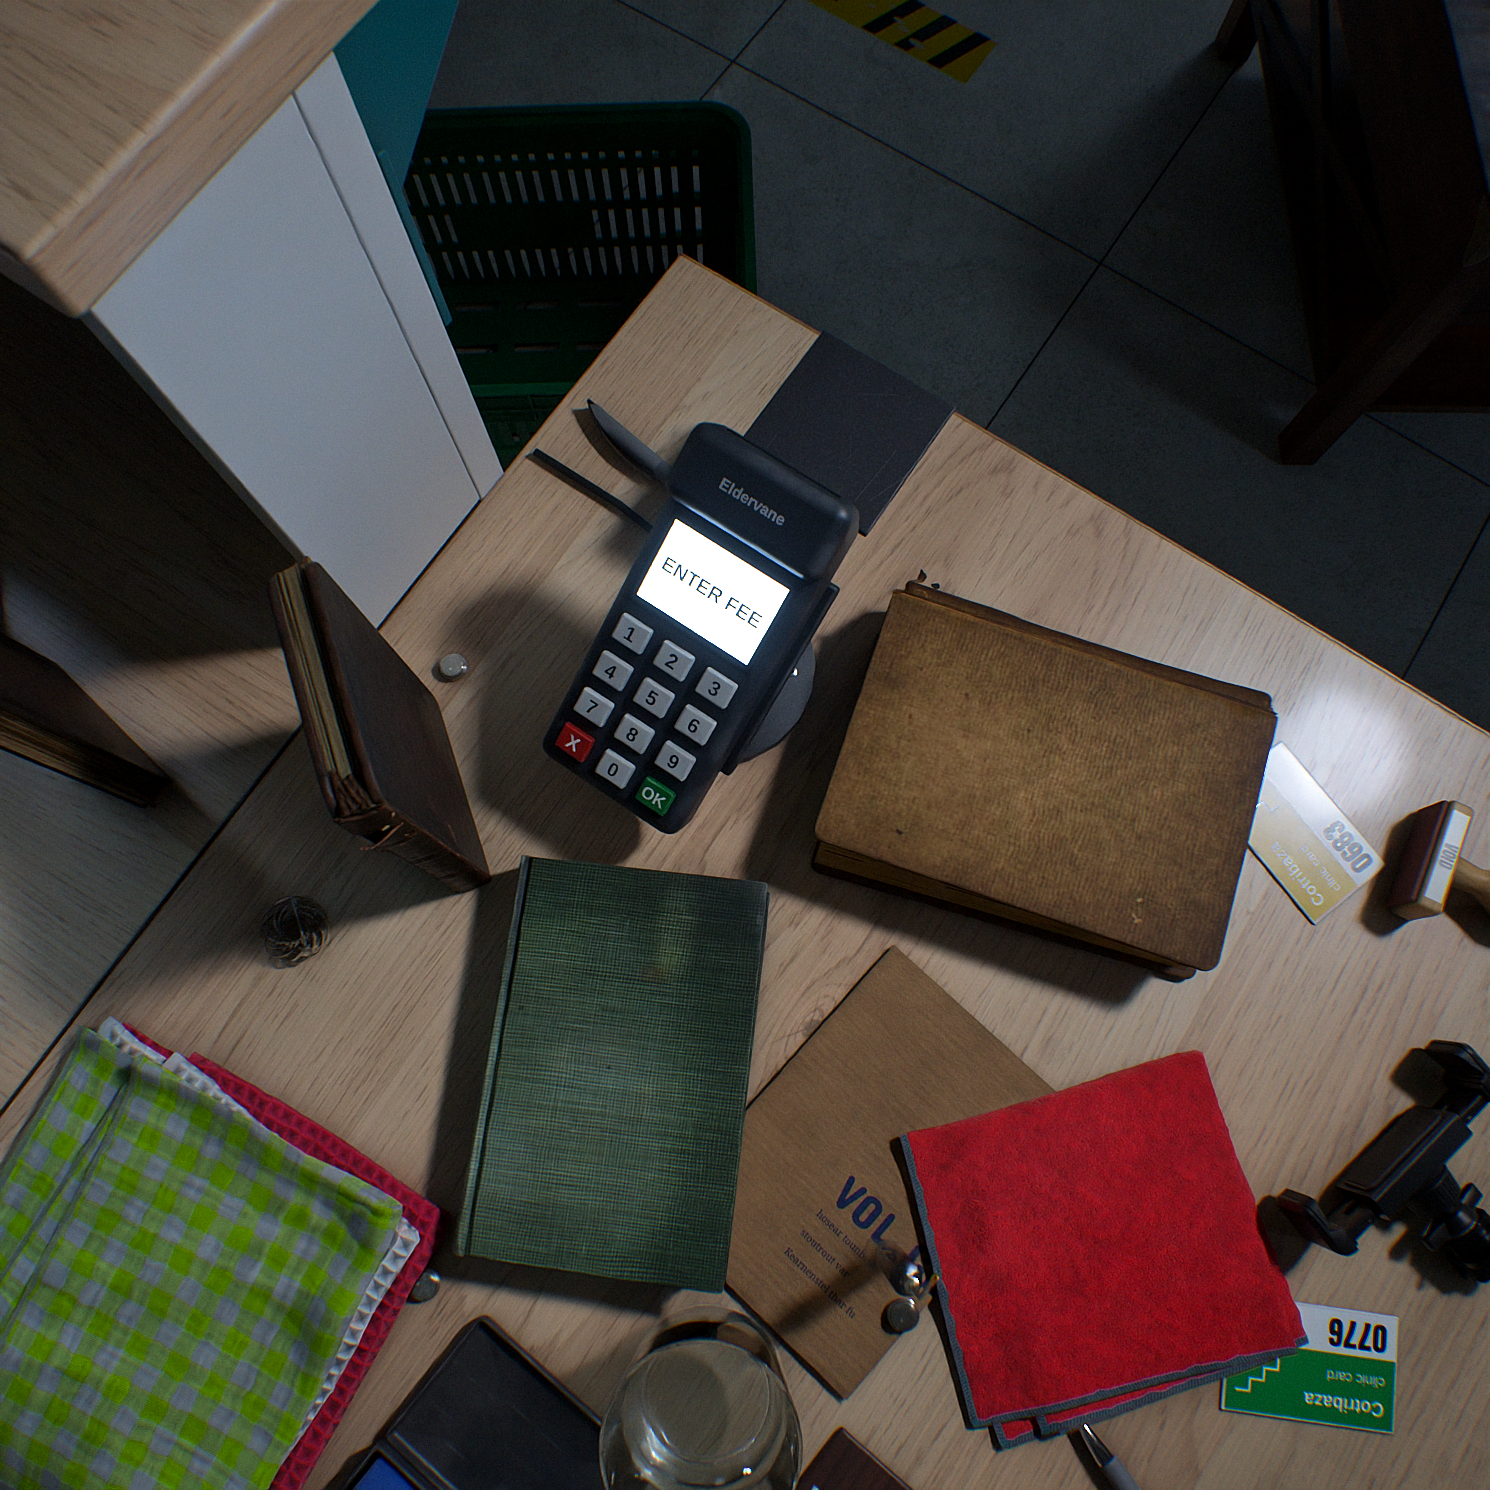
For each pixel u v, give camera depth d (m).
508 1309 0.567
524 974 0.577
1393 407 1.380
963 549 0.666
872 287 1.559
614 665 0.560
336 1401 0.546
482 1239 0.546
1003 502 0.673
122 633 0.654
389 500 0.587
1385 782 0.632
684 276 0.711
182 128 0.329
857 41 1.662
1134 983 0.606
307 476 0.515
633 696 0.564
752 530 0.515
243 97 0.341
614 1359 0.561
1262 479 1.489
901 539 0.668
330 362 0.483
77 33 0.329
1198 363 1.531
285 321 0.445
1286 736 0.639
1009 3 1.681
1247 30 1.600
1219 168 1.609
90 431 0.686
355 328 0.485
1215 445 1.501
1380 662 1.428
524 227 1.437
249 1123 0.557
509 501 0.674
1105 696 0.595
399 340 0.516
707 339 0.700
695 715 0.553
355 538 0.580
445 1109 0.590
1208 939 0.564
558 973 0.576
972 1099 0.587
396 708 0.517
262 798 0.630
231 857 0.622
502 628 0.654
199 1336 0.541
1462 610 1.445
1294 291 1.559
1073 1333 0.556
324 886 0.618
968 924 0.614
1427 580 1.455
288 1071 0.595
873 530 0.669
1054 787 0.583
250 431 0.464
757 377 0.694
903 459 0.582
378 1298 0.546
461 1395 0.554
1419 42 1.161
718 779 0.633
